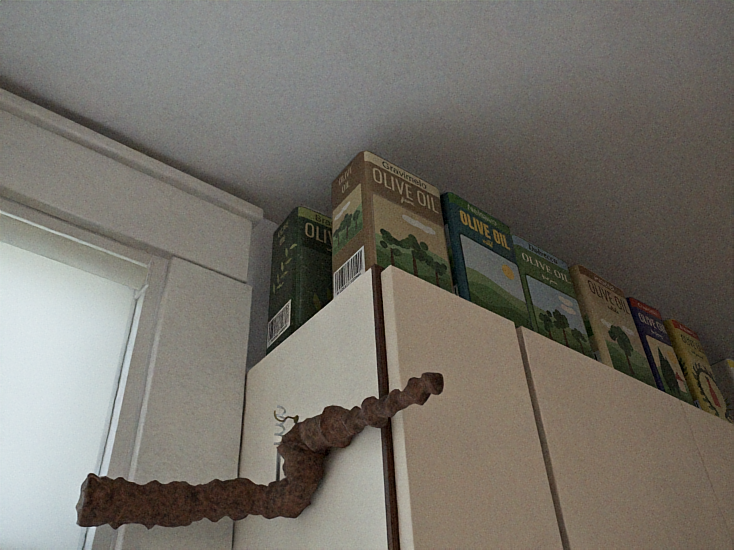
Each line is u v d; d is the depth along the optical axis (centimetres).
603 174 110.8
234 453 85.6
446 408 67.7
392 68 92.9
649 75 95.6
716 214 120.0
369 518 60.7
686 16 88.5
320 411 74.3
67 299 86.3
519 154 106.5
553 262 114.3
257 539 75.4
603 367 93.9
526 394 78.1
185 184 103.2
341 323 77.6
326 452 69.5
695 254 128.9
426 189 99.2
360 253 84.4
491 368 76.4
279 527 72.5
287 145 103.0
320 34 88.2
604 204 116.6
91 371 83.2
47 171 89.9
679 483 90.1
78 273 89.3
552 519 69.0
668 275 133.9
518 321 95.1
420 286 76.1
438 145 104.3
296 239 99.3
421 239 91.2
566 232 122.1
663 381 116.5
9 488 70.6
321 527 66.2
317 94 95.8
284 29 87.4
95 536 71.8
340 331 77.1
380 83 94.7
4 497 69.9
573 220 119.6
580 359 90.9
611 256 128.2
